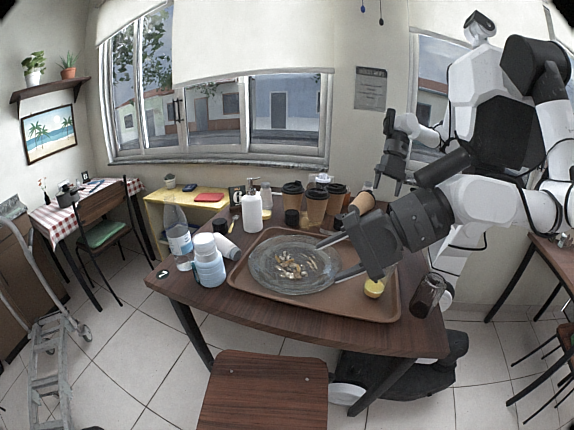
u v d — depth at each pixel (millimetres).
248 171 1223
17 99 585
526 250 854
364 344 390
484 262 1013
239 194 886
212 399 504
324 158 1121
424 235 272
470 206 226
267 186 880
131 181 1368
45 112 928
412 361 430
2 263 585
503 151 330
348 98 886
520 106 245
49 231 771
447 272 578
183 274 570
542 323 849
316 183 916
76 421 475
